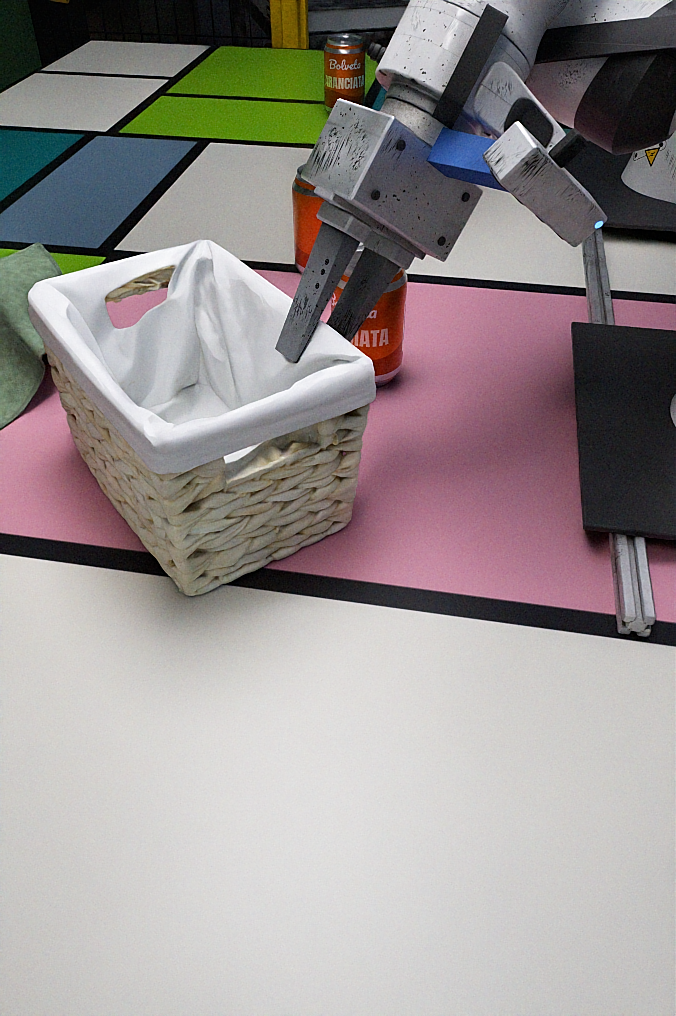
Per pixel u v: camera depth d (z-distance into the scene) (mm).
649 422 662
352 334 572
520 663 514
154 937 393
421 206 527
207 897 407
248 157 1206
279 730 478
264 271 926
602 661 516
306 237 866
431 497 634
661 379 710
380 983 378
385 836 430
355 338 705
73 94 1450
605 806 443
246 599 555
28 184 1126
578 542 596
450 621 540
